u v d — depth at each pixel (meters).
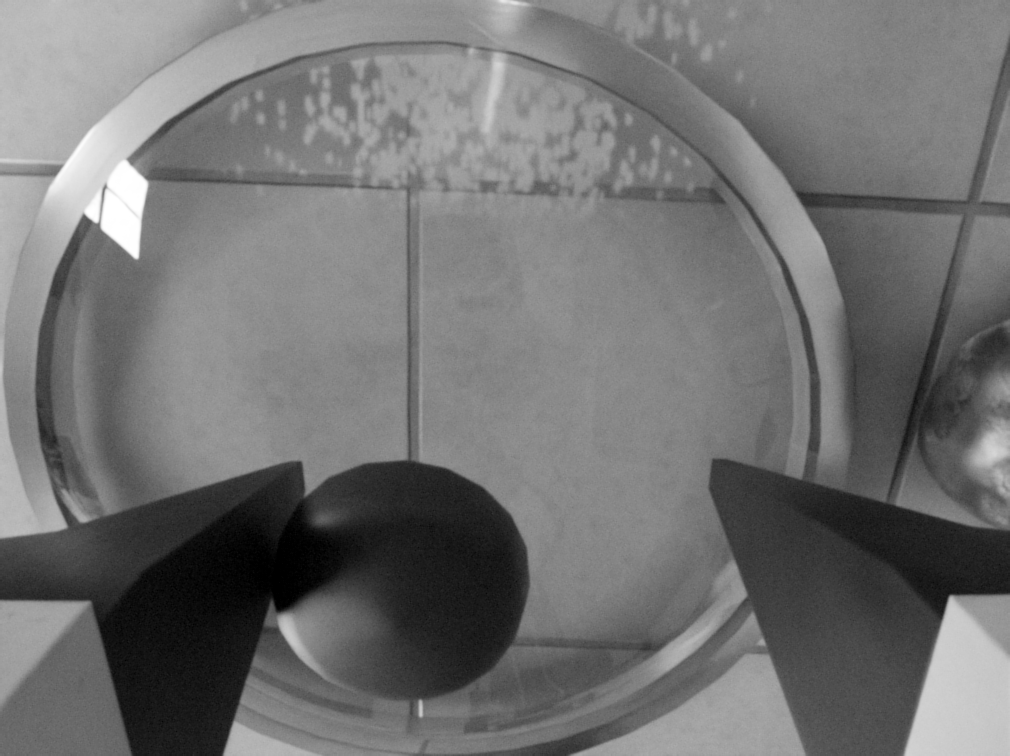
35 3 0.118
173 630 0.070
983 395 0.120
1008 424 0.117
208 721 0.078
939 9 0.116
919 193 0.127
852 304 0.135
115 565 0.065
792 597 0.086
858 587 0.070
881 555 0.067
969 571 0.064
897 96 0.121
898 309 0.135
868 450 0.146
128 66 0.121
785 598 0.088
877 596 0.067
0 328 0.139
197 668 0.076
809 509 0.085
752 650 0.166
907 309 0.135
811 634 0.081
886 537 0.073
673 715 0.173
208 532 0.079
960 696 0.055
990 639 0.052
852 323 0.136
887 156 0.125
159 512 0.085
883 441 0.145
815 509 0.085
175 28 0.119
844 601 0.073
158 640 0.067
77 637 0.054
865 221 0.129
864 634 0.069
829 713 0.076
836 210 0.128
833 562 0.076
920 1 0.116
